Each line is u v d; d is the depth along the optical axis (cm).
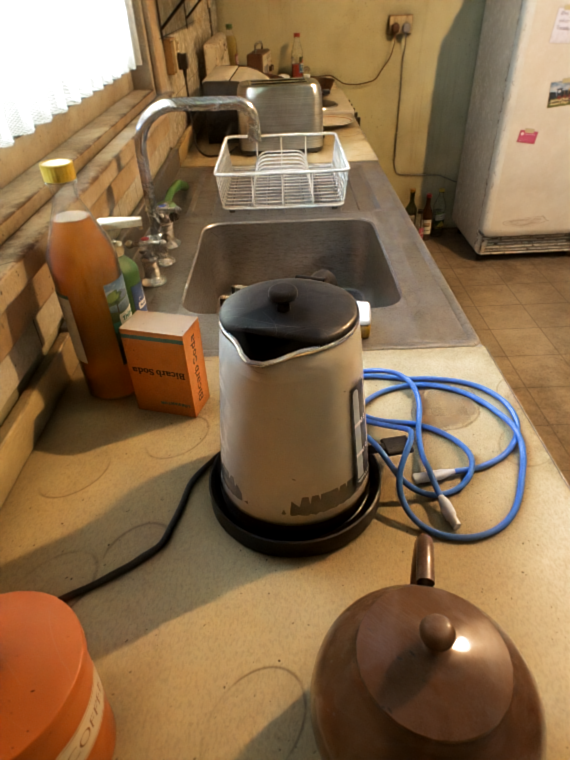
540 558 50.6
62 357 73.8
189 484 58.5
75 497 58.4
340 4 291.1
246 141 169.9
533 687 32.7
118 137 105.8
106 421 68.6
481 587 48.4
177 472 60.9
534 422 202.2
